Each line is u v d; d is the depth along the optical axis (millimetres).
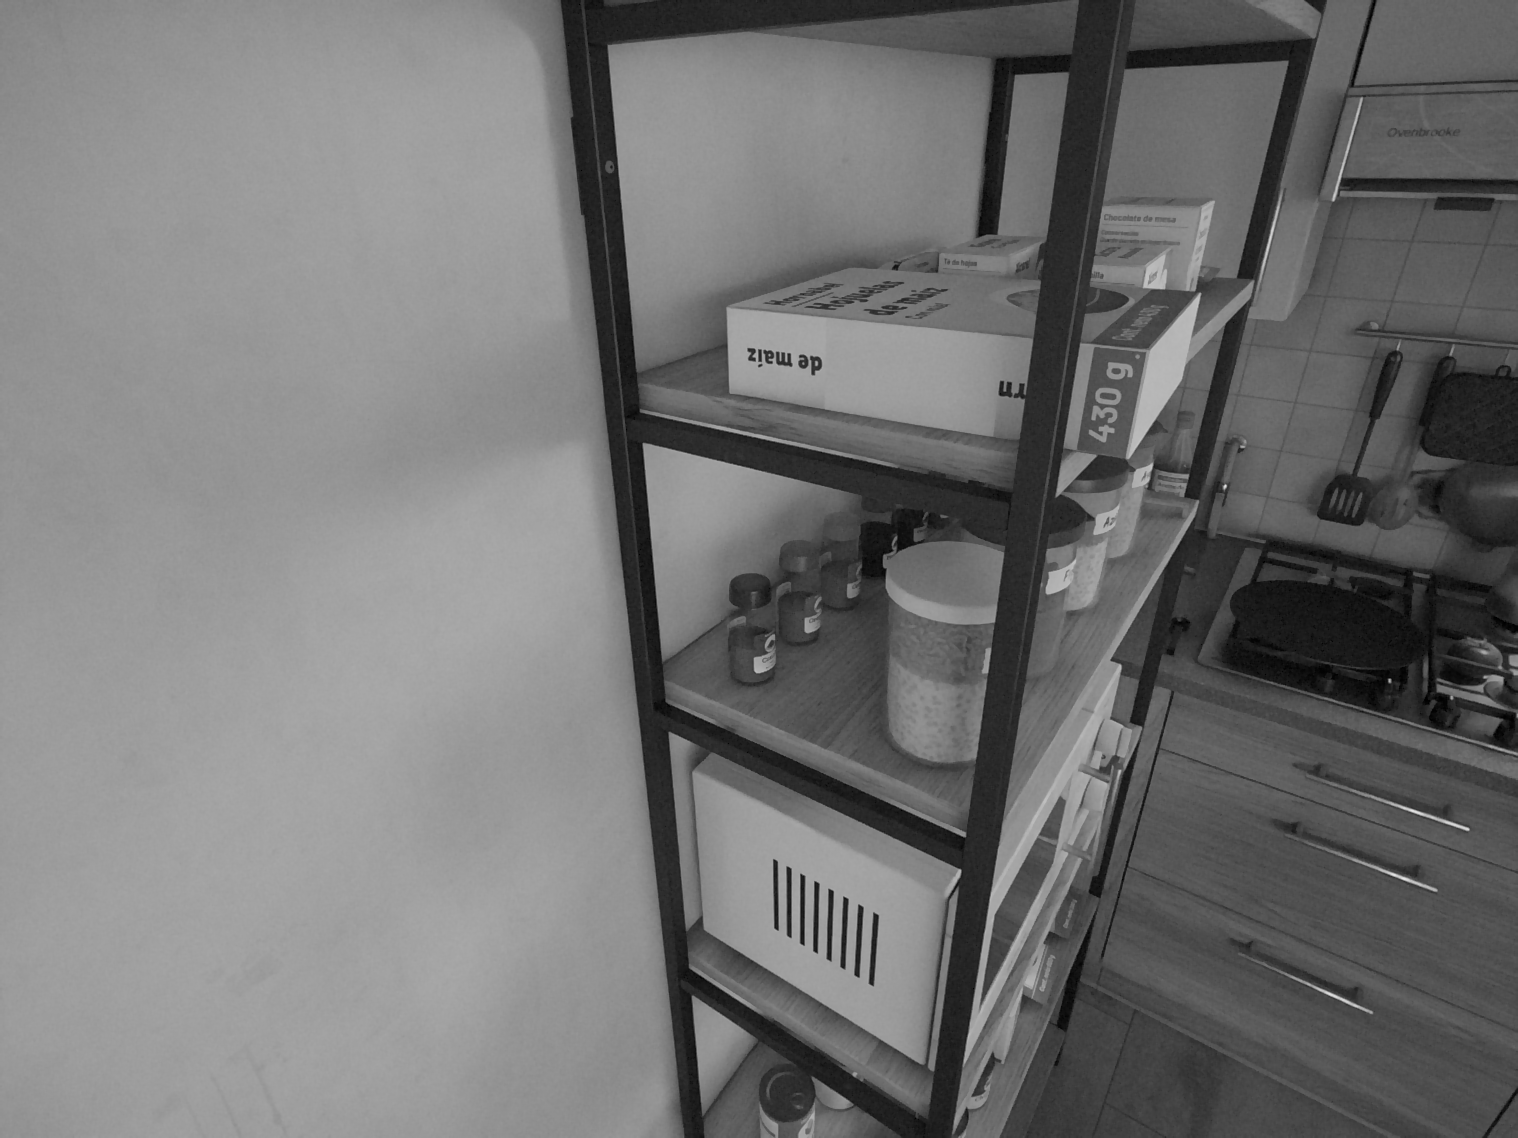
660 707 774
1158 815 1517
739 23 461
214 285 409
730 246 721
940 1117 758
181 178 387
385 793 574
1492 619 1426
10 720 388
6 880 403
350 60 433
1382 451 1577
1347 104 1100
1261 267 1263
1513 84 1007
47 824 411
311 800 528
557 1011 809
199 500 429
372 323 479
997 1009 885
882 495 530
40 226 351
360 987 600
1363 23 1126
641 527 688
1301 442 1649
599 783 769
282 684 492
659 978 957
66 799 415
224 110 394
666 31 489
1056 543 688
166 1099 501
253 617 468
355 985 596
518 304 558
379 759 562
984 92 1045
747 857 852
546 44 524
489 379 555
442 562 562
